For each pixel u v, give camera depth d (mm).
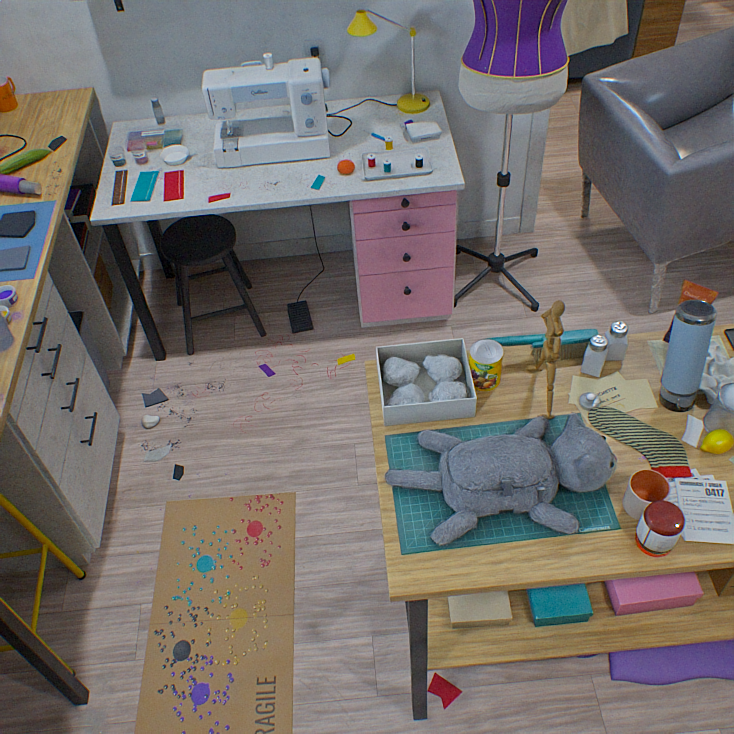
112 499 2772
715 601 2073
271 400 3021
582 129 3206
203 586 2531
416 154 2721
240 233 3457
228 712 2270
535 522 1603
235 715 2263
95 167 3093
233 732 2233
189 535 2655
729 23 4694
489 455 1583
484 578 1534
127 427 2978
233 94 2554
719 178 2694
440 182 2616
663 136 2806
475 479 1563
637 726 2182
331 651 2371
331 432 2904
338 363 3120
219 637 2417
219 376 3117
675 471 1656
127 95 2924
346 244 3537
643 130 2791
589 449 1574
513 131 3174
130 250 3422
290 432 2916
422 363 1899
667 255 2924
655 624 2043
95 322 2960
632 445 1709
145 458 2873
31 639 1986
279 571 2548
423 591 1524
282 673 2333
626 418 1753
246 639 2408
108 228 2666
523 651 2018
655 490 1614
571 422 1601
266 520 2674
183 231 3013
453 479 1588
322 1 2718
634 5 3981
